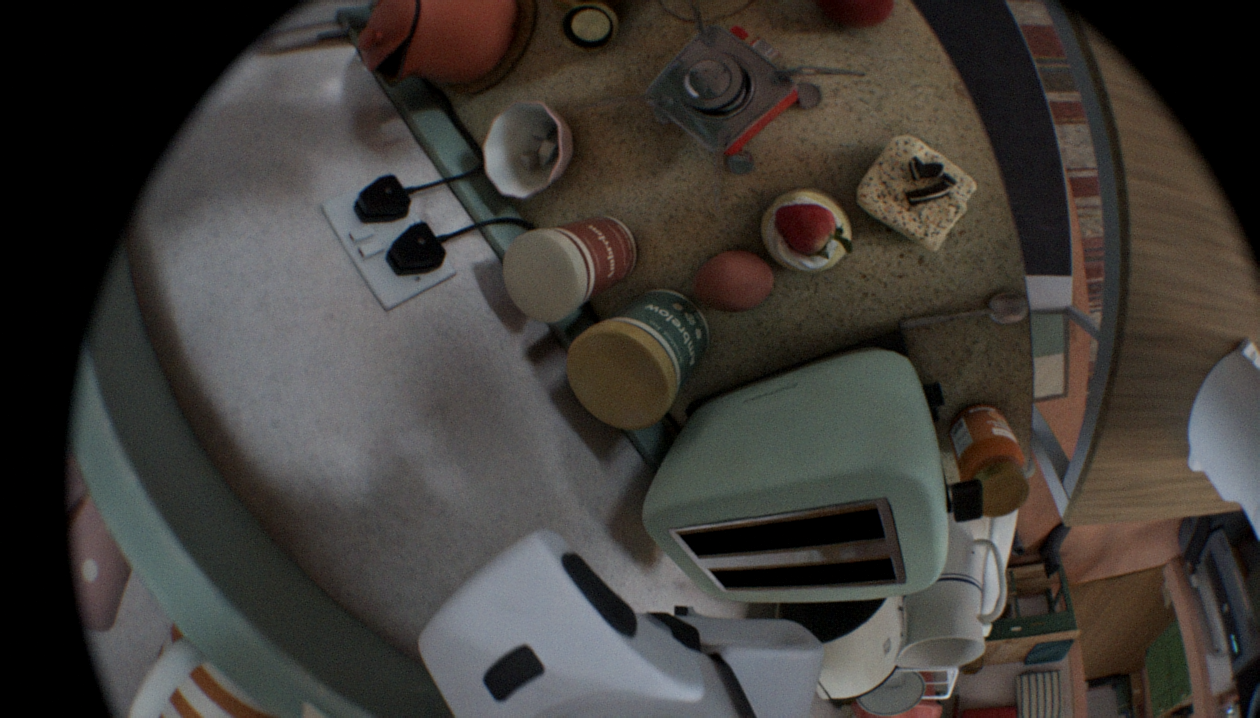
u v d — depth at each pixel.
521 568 0.091
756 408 0.318
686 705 0.080
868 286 0.273
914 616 0.358
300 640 0.069
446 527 0.264
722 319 0.357
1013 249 0.181
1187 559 0.553
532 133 0.237
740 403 0.346
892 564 0.269
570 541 0.370
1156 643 1.058
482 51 0.138
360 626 0.171
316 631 0.090
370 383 0.217
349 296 0.194
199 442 0.089
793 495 0.236
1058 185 0.314
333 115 0.116
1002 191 0.151
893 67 0.117
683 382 0.337
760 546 0.299
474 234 0.295
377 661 0.130
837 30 0.107
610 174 0.270
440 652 0.087
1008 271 0.197
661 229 0.303
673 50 0.158
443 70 0.138
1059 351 0.730
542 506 0.348
